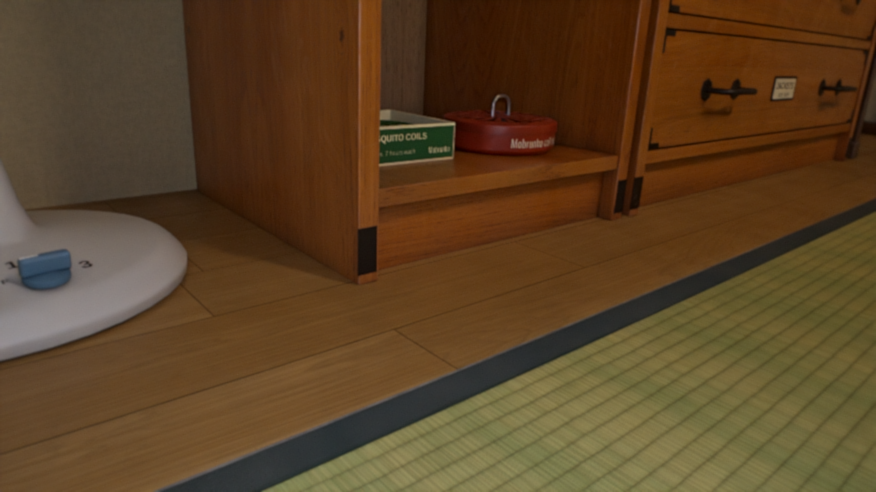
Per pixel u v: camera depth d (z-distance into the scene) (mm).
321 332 469
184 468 316
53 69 719
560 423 371
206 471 316
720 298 571
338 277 577
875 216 904
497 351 453
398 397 389
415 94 1046
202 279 557
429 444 346
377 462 329
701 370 440
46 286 429
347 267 569
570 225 780
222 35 697
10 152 714
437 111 1037
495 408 383
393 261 608
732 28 885
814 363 456
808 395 412
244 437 343
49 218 563
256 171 690
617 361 447
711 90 875
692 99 867
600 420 375
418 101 1055
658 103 811
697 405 396
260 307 506
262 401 377
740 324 518
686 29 806
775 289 599
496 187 648
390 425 360
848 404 403
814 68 1131
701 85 872
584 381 418
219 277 564
